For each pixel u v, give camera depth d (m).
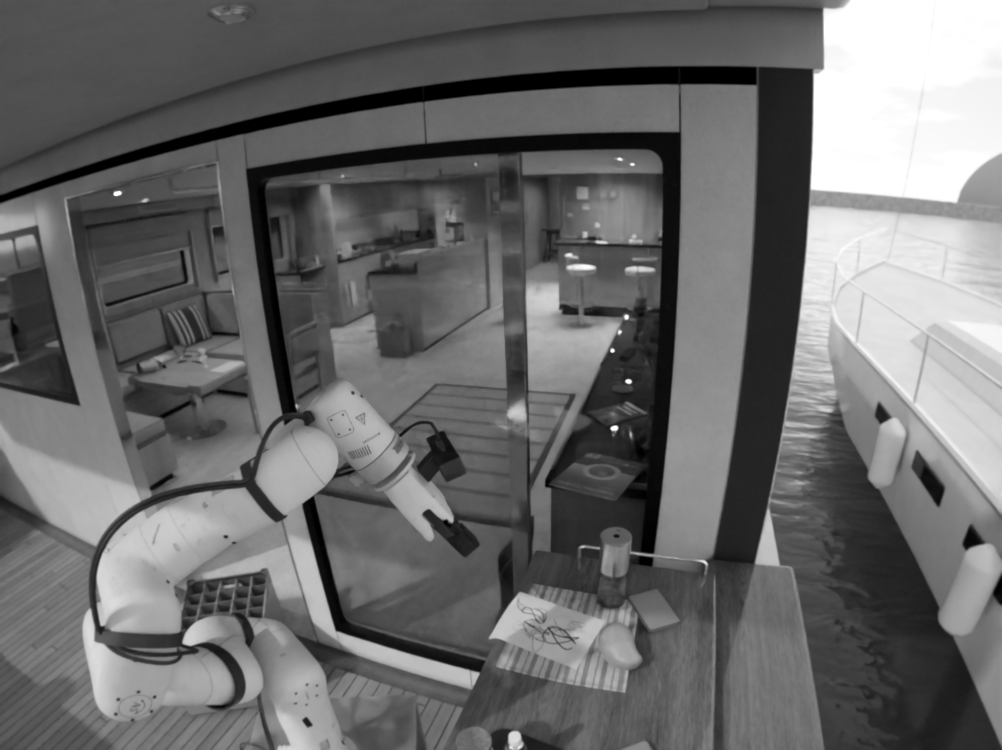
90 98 1.117
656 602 1.104
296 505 0.582
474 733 0.734
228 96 1.330
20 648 1.829
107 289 6.174
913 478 3.550
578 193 8.974
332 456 0.605
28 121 1.171
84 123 1.380
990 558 2.189
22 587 2.208
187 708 1.642
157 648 0.472
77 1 0.580
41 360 3.535
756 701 0.898
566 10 0.936
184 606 1.899
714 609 1.080
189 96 1.372
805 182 0.974
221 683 0.634
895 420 3.740
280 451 0.573
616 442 1.861
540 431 3.914
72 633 1.966
